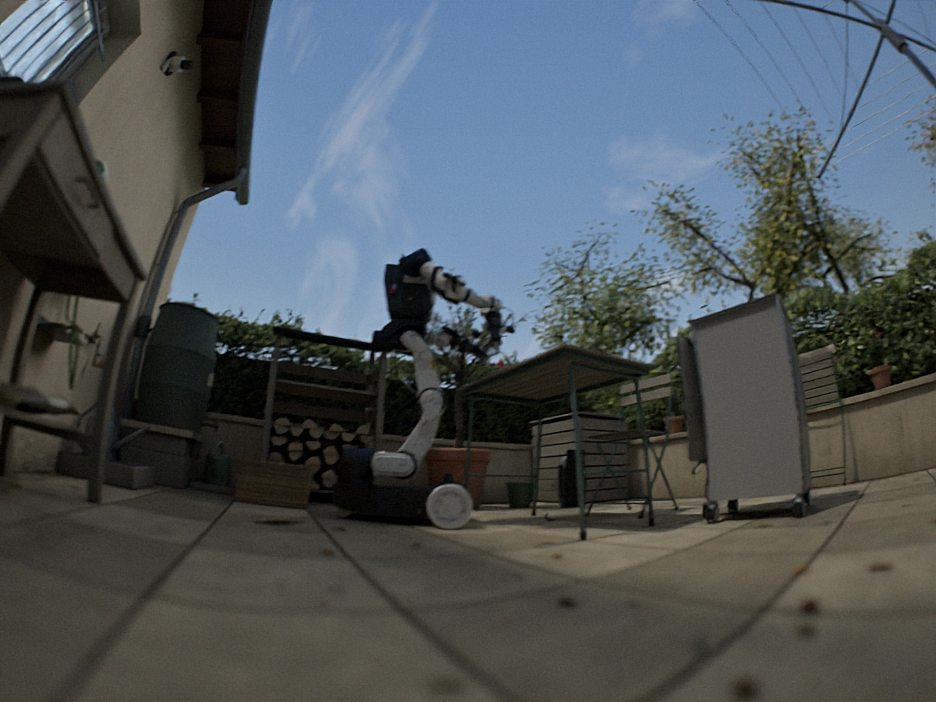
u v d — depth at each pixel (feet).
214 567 2.038
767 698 0.577
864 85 2.436
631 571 2.449
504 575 2.653
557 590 2.179
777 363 3.805
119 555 1.673
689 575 2.084
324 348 11.690
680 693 0.779
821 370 5.868
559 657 1.218
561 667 1.129
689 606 1.533
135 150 4.914
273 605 1.624
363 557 3.092
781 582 1.472
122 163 4.616
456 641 1.428
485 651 1.321
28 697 0.295
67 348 4.207
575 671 1.082
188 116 6.764
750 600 1.378
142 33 3.288
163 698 0.608
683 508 6.358
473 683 1.042
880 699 0.281
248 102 7.076
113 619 0.921
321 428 9.434
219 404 10.101
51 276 3.045
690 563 2.389
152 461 6.034
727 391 4.378
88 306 4.748
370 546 3.628
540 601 1.977
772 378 3.840
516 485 9.395
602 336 17.914
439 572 2.730
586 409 15.138
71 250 2.284
